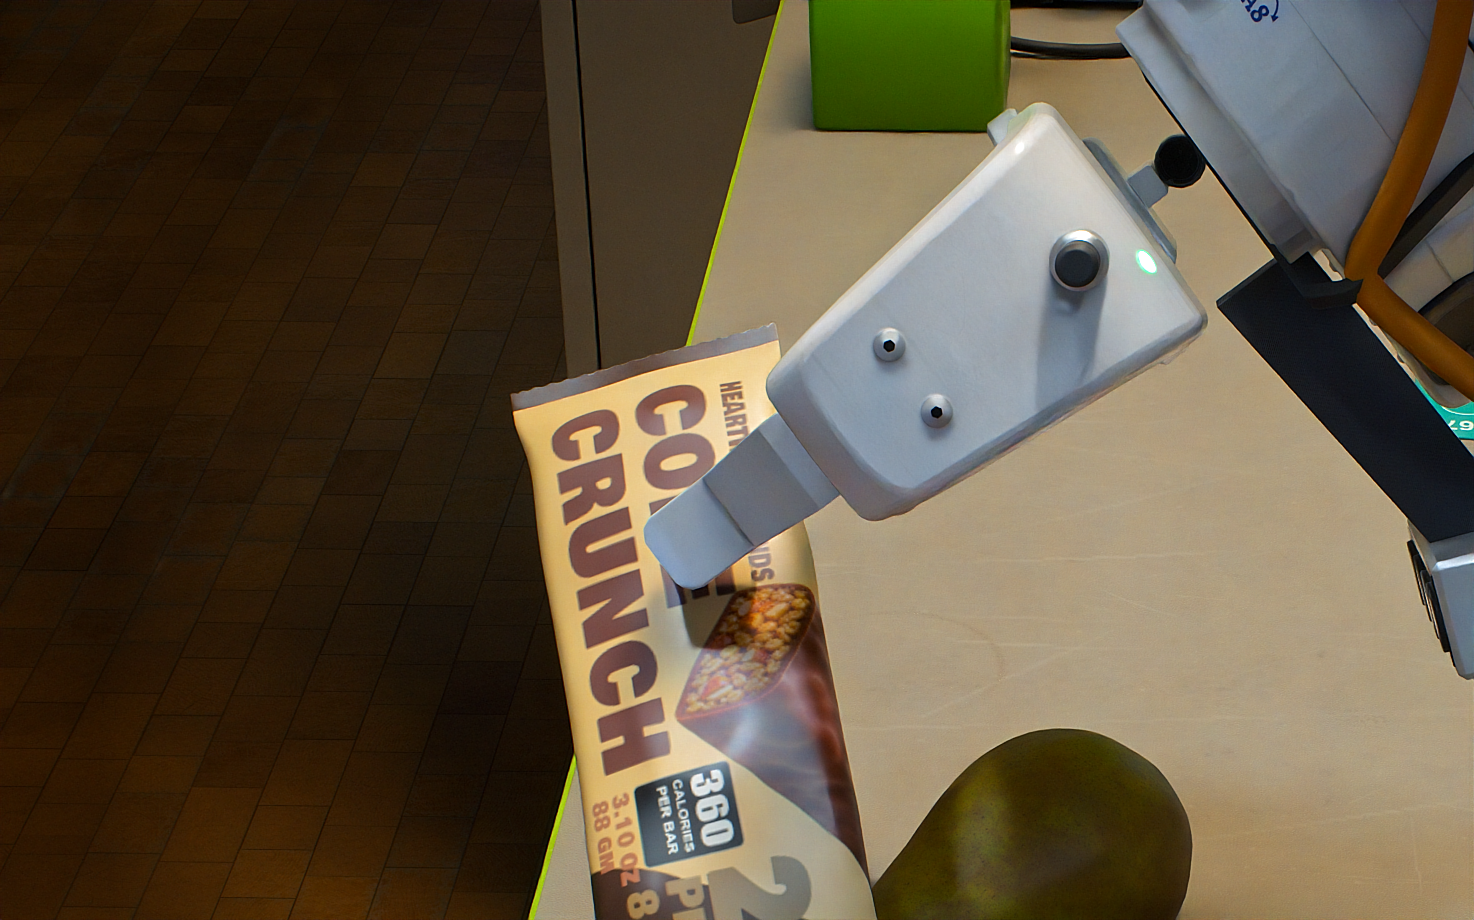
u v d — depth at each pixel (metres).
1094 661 1.016
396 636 2.988
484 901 2.655
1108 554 1.070
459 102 4.008
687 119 2.119
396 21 4.224
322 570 3.084
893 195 1.301
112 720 2.869
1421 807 0.952
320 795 2.777
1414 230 0.747
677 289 2.173
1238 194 0.749
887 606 1.042
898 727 0.984
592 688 0.769
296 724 2.867
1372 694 1.002
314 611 3.023
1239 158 0.747
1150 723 0.988
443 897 2.659
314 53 4.133
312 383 3.395
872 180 1.312
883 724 0.986
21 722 2.865
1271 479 1.113
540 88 4.046
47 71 4.076
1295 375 0.773
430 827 2.740
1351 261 0.746
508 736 2.854
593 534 0.785
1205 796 0.956
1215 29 0.733
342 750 2.834
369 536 3.137
